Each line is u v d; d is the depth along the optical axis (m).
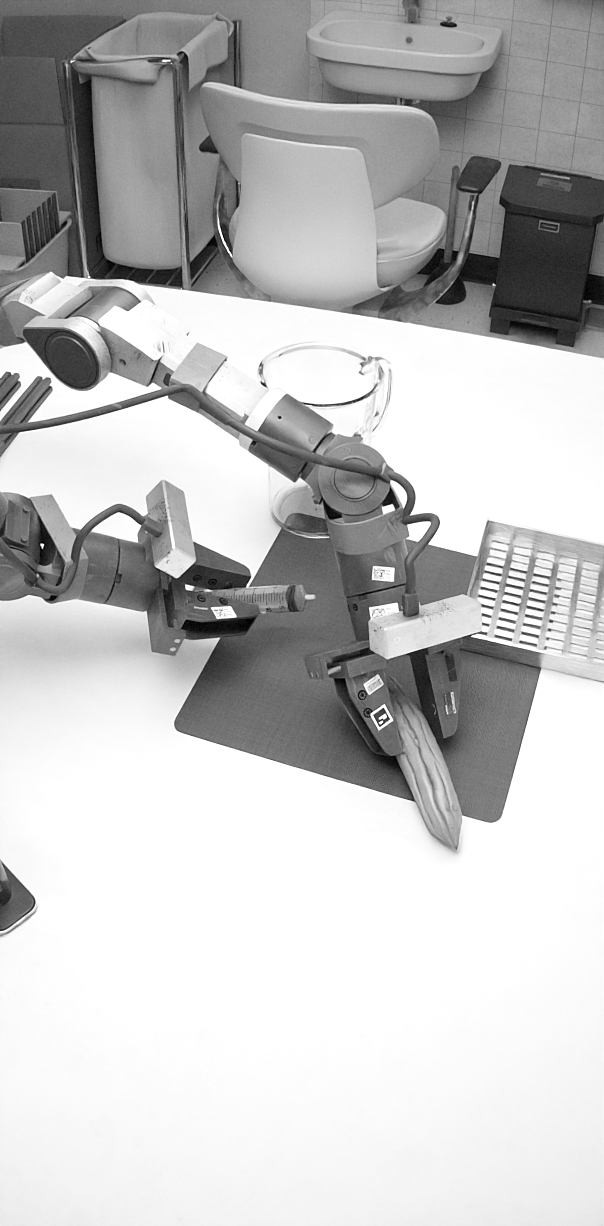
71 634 1.004
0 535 0.827
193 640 1.000
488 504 1.143
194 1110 0.686
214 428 1.237
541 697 0.952
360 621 0.864
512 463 1.195
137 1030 0.728
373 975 0.762
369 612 0.857
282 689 0.956
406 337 1.386
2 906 0.789
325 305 2.240
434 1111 0.686
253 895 0.810
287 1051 0.719
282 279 2.188
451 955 0.773
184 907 0.802
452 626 0.825
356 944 0.780
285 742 0.914
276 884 0.817
